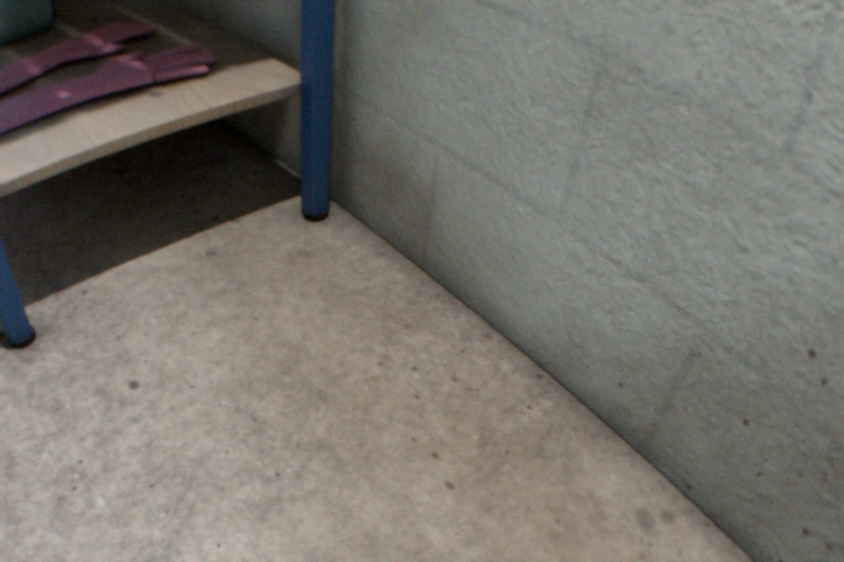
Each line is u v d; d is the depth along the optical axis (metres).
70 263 0.955
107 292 0.917
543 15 0.584
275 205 1.056
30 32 1.034
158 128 0.790
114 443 0.761
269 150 1.152
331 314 0.904
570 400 0.833
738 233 0.545
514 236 0.787
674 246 0.612
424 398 0.822
